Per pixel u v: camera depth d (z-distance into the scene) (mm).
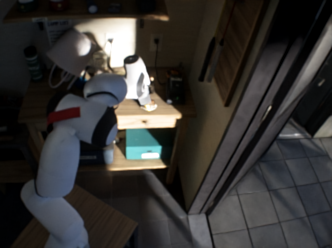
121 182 2001
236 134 1163
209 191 1622
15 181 1612
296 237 1914
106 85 707
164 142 1773
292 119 2787
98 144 678
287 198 2137
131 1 1153
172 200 1975
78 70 1258
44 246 974
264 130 1128
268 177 2246
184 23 1396
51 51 1187
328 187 2273
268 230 1925
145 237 1760
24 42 1279
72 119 654
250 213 2000
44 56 1384
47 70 1445
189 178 1819
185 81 1557
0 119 1439
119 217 1122
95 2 1105
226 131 1145
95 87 698
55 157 615
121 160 1803
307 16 701
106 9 1070
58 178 644
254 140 1203
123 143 1896
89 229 1062
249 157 1325
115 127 694
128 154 1768
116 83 750
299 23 732
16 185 1812
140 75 1036
